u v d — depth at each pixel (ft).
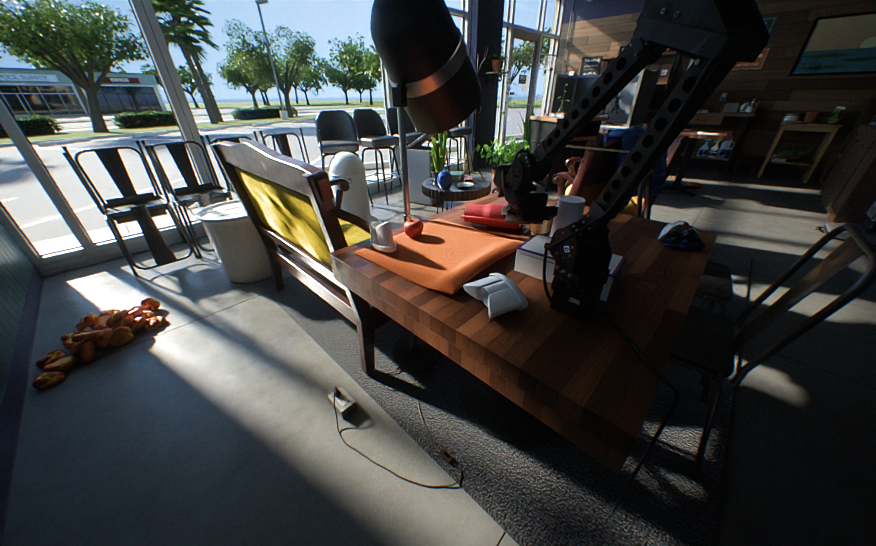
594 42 19.510
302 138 10.712
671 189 13.789
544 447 3.823
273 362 5.141
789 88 14.906
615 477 3.517
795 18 14.063
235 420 4.225
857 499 3.339
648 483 3.460
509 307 2.131
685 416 4.171
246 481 3.553
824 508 3.270
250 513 3.280
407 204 3.901
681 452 3.754
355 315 4.341
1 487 3.443
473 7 14.452
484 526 3.161
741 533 3.091
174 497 3.418
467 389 4.491
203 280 7.469
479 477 3.531
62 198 7.485
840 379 4.728
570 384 1.691
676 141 6.974
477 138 17.434
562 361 1.837
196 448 3.893
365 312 4.306
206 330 5.864
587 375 1.744
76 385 4.767
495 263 2.910
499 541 3.060
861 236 2.496
